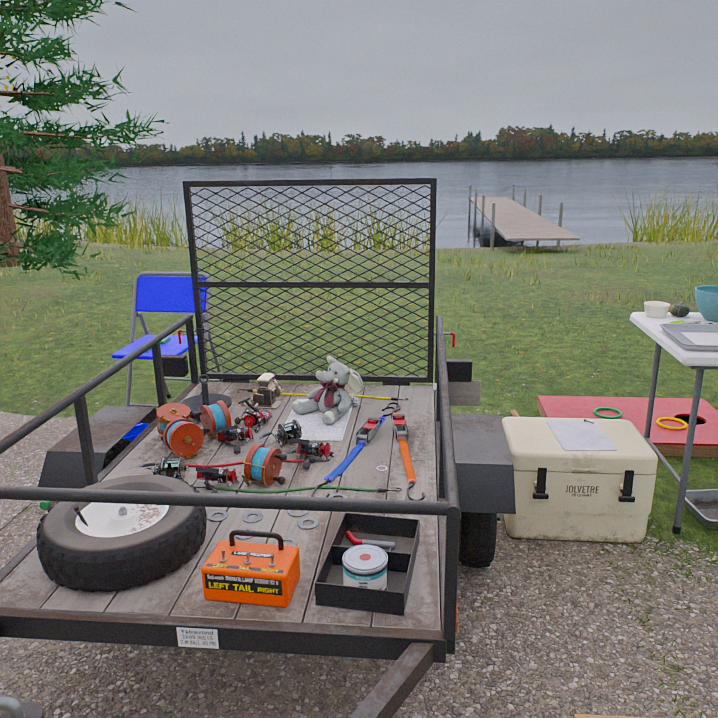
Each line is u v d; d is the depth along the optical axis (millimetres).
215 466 2100
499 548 2383
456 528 1260
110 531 1622
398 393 2760
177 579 1548
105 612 1440
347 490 1944
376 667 1840
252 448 1963
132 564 1482
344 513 1707
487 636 1951
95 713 1704
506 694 1742
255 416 2371
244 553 1499
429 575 1547
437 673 1816
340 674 1818
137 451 2224
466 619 2023
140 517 1678
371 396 2673
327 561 1533
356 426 2400
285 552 1501
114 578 1476
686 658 1855
